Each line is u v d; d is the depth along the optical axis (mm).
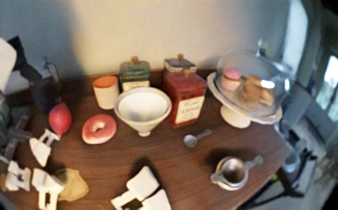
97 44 354
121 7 305
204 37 443
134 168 217
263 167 201
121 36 365
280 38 537
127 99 269
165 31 395
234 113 338
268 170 190
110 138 271
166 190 183
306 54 763
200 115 362
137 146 262
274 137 276
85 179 174
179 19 378
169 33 403
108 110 352
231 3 362
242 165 186
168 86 282
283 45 584
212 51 491
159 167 224
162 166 226
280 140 262
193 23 398
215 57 514
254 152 244
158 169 220
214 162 233
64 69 358
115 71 434
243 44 505
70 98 383
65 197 125
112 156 232
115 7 299
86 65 383
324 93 925
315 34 457
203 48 472
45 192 109
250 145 264
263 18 424
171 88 269
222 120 347
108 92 319
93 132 257
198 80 275
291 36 842
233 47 503
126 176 200
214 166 225
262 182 168
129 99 273
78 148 230
